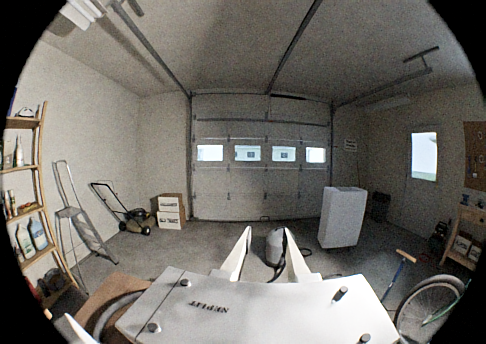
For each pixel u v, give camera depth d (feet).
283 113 9.198
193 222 9.258
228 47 4.765
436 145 3.759
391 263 3.765
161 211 7.939
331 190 5.640
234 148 9.187
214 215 9.524
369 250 5.211
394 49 2.526
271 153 9.391
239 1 2.410
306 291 0.226
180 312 0.168
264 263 5.519
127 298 1.029
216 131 9.021
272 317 0.174
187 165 9.209
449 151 2.762
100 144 5.278
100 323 0.441
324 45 4.033
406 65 2.915
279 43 4.418
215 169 9.222
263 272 4.962
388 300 2.141
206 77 7.275
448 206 2.709
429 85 2.920
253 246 6.838
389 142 7.788
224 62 5.899
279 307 0.195
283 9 2.644
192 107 8.862
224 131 9.060
